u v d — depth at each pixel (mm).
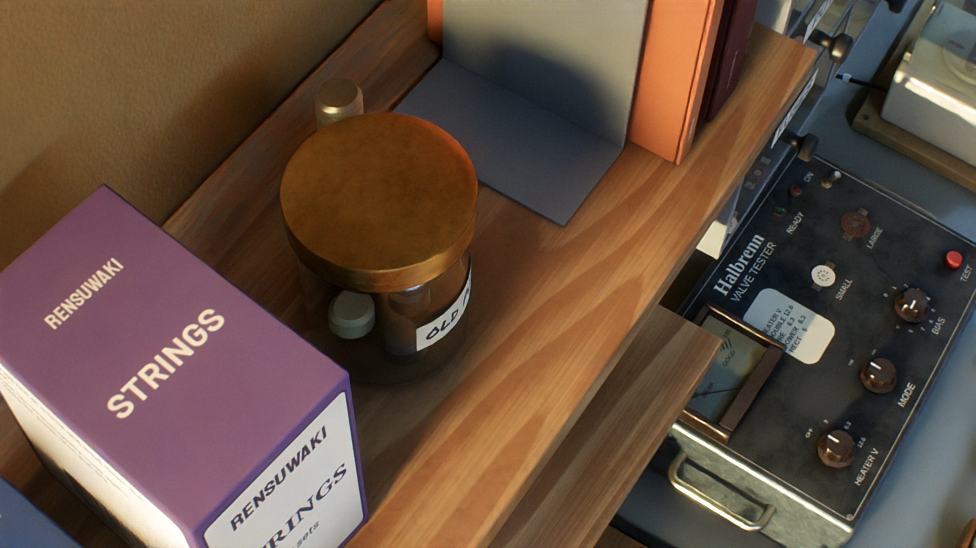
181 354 391
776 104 608
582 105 581
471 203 456
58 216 491
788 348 1237
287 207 453
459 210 454
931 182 1507
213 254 551
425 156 467
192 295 403
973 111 1438
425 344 492
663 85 550
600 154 585
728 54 563
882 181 1505
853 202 1340
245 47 553
